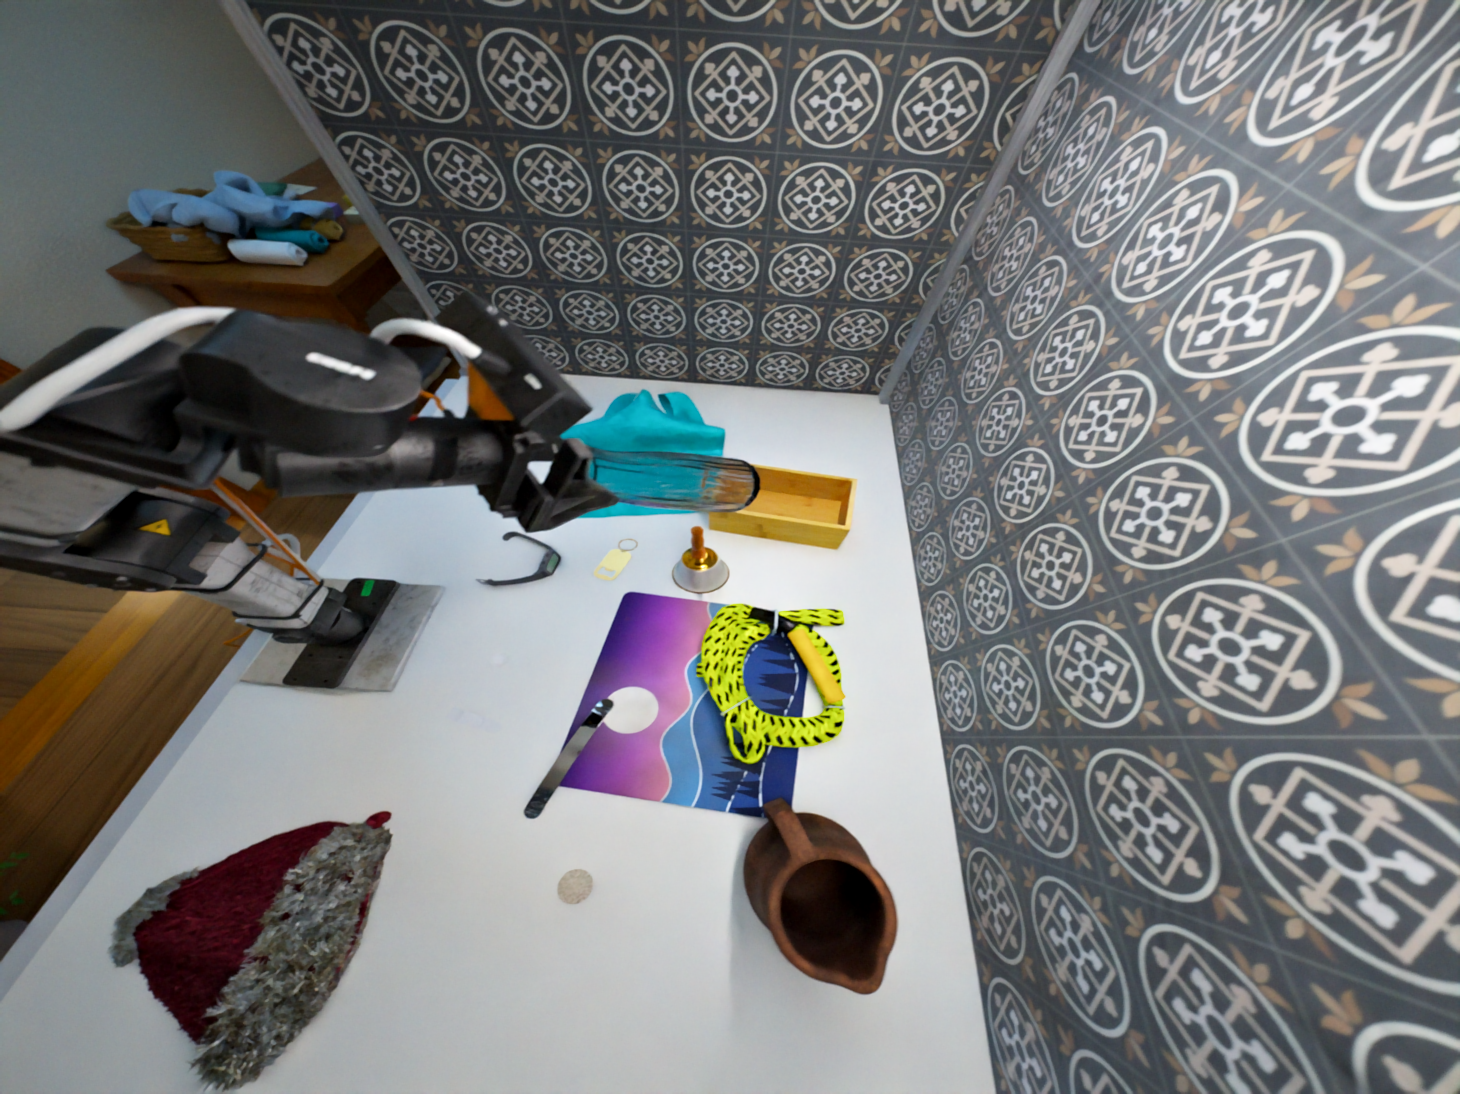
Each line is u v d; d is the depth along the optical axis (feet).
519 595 2.475
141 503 1.206
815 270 2.689
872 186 2.268
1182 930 0.994
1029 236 1.903
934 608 2.350
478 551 2.627
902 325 2.999
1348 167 0.867
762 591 2.546
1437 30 0.770
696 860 1.825
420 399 5.273
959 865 1.848
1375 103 0.839
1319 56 0.937
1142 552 1.202
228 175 3.736
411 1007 1.558
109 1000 1.540
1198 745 1.007
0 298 3.348
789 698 2.198
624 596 2.482
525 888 1.754
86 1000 1.538
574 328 3.189
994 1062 1.517
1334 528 0.824
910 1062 1.527
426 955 1.634
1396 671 0.728
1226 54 1.138
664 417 2.958
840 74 1.897
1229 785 0.939
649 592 2.515
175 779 1.918
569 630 2.369
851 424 3.393
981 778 1.777
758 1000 1.600
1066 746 1.377
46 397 0.583
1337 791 0.778
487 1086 1.462
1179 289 1.188
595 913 1.719
